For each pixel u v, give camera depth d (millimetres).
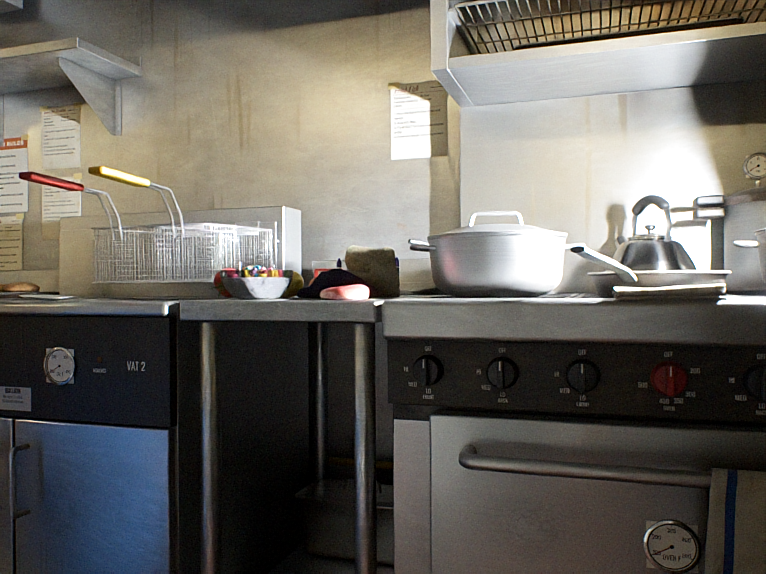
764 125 1599
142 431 1359
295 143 2103
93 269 2041
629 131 1695
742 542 930
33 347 1449
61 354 1422
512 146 1787
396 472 1221
